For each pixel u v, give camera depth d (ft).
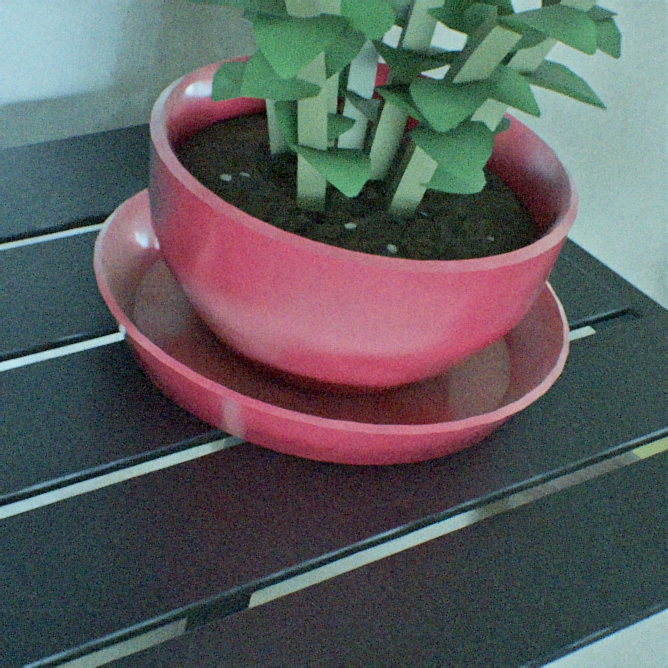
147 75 2.170
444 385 1.678
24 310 1.672
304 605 1.415
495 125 1.608
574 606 1.479
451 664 1.393
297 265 1.464
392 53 1.544
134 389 1.605
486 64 1.473
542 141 1.692
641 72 2.805
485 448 1.636
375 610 1.427
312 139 1.516
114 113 2.170
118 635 1.351
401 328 1.499
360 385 1.586
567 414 1.708
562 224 1.565
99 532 1.438
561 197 1.616
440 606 1.446
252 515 1.493
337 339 1.505
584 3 1.557
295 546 1.472
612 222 2.990
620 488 1.627
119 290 1.651
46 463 1.496
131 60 2.141
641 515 1.600
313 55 1.369
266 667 1.351
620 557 1.544
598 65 2.725
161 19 2.134
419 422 1.621
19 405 1.553
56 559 1.402
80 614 1.358
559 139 2.768
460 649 1.409
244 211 1.562
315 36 1.385
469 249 1.579
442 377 1.688
